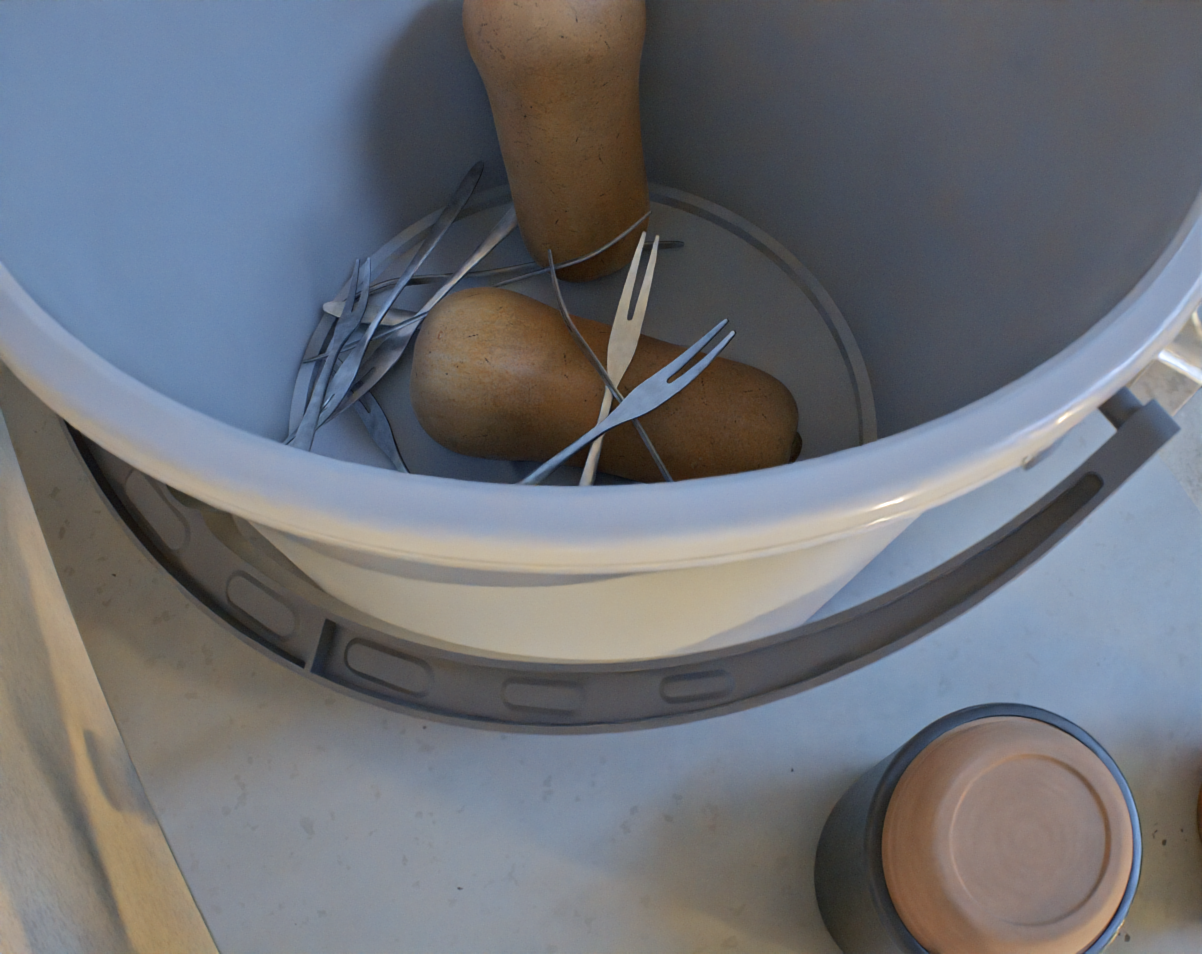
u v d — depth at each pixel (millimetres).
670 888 363
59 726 536
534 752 380
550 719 201
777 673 185
